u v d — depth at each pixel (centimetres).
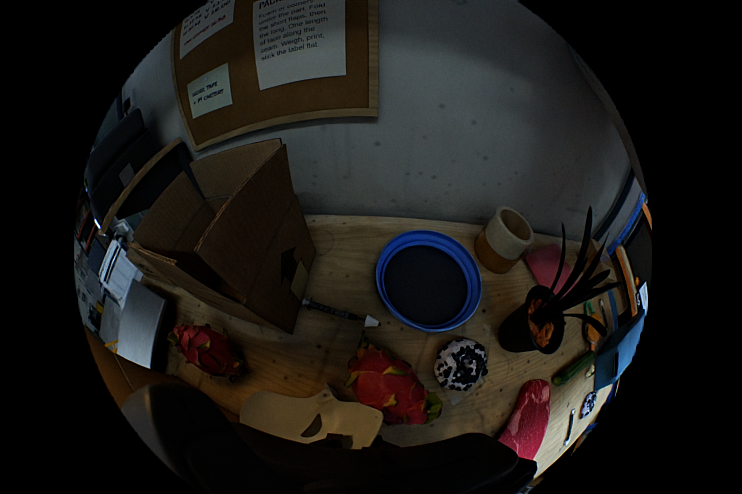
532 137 19.1
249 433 6.3
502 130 20.6
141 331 14.7
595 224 27.0
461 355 19.2
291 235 22.7
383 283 28.4
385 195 36.2
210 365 15.3
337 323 25.8
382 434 15.8
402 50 14.1
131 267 56.6
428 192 34.4
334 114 22.5
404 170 31.1
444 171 30.0
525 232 25.3
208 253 9.0
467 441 6.3
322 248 34.0
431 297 27.3
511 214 27.2
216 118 20.1
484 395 17.4
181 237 19.6
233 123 21.9
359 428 11.5
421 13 7.9
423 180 32.3
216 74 12.8
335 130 25.7
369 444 8.8
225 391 17.4
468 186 31.7
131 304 17.3
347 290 29.0
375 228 36.8
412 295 27.7
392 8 7.9
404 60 15.4
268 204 16.1
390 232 36.1
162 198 14.9
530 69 8.8
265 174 14.3
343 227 37.1
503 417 14.0
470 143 24.5
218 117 20.1
